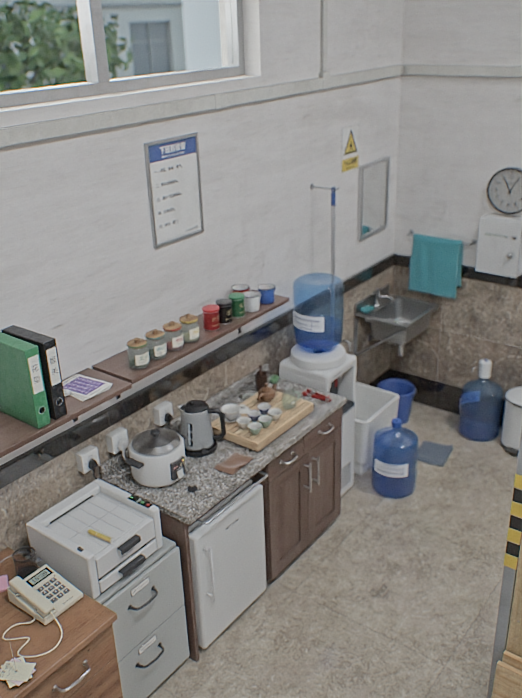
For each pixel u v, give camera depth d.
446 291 4.888
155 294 3.318
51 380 2.632
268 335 4.068
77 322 2.990
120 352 3.215
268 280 4.001
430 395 5.326
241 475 3.235
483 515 4.209
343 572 3.819
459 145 4.585
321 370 3.963
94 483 3.109
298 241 4.149
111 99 2.872
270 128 3.713
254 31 3.496
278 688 3.182
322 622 3.514
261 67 3.550
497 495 4.376
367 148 4.527
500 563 3.847
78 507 3.016
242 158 3.590
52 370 2.625
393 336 4.710
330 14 3.902
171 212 3.270
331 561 3.897
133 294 3.207
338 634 3.445
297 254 4.171
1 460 2.843
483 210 4.638
